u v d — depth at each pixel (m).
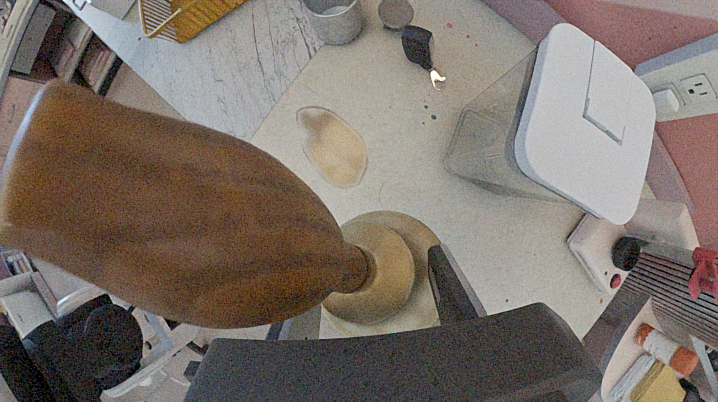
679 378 0.380
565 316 0.333
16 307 1.078
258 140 0.333
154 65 0.330
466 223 0.328
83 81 1.077
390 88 0.318
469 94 0.312
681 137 0.198
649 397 0.327
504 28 0.298
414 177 0.327
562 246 0.323
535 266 0.328
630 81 0.106
